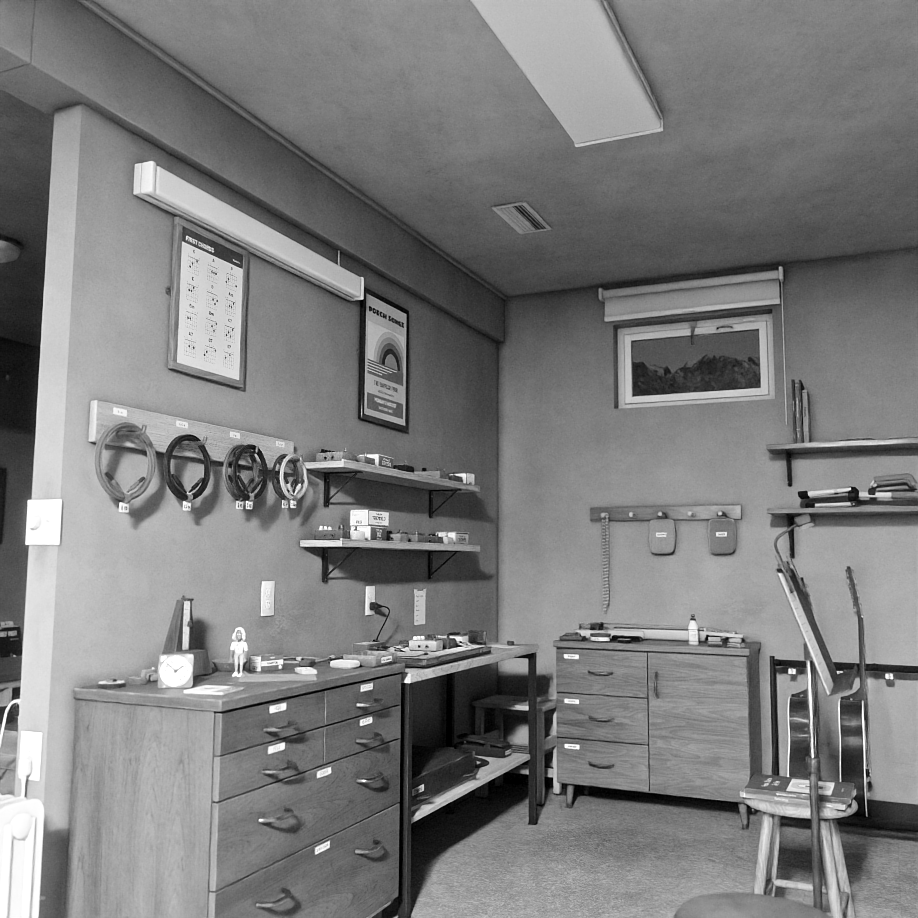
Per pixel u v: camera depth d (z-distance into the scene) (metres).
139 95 2.654
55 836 2.332
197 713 2.237
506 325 5.211
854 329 4.454
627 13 2.531
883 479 4.085
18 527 6.326
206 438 2.736
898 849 3.809
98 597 2.492
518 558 5.035
